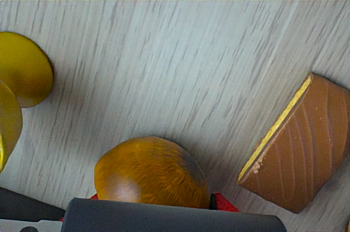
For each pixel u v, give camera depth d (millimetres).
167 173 223
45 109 265
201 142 258
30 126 272
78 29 239
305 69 229
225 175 265
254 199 270
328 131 225
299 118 225
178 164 228
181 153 236
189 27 229
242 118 247
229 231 161
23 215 284
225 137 254
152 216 164
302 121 226
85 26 237
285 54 227
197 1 222
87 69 249
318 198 262
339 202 261
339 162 234
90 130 266
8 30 246
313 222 270
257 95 239
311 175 238
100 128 265
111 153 237
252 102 241
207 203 238
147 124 258
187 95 246
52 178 288
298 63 228
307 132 227
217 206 238
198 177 234
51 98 261
